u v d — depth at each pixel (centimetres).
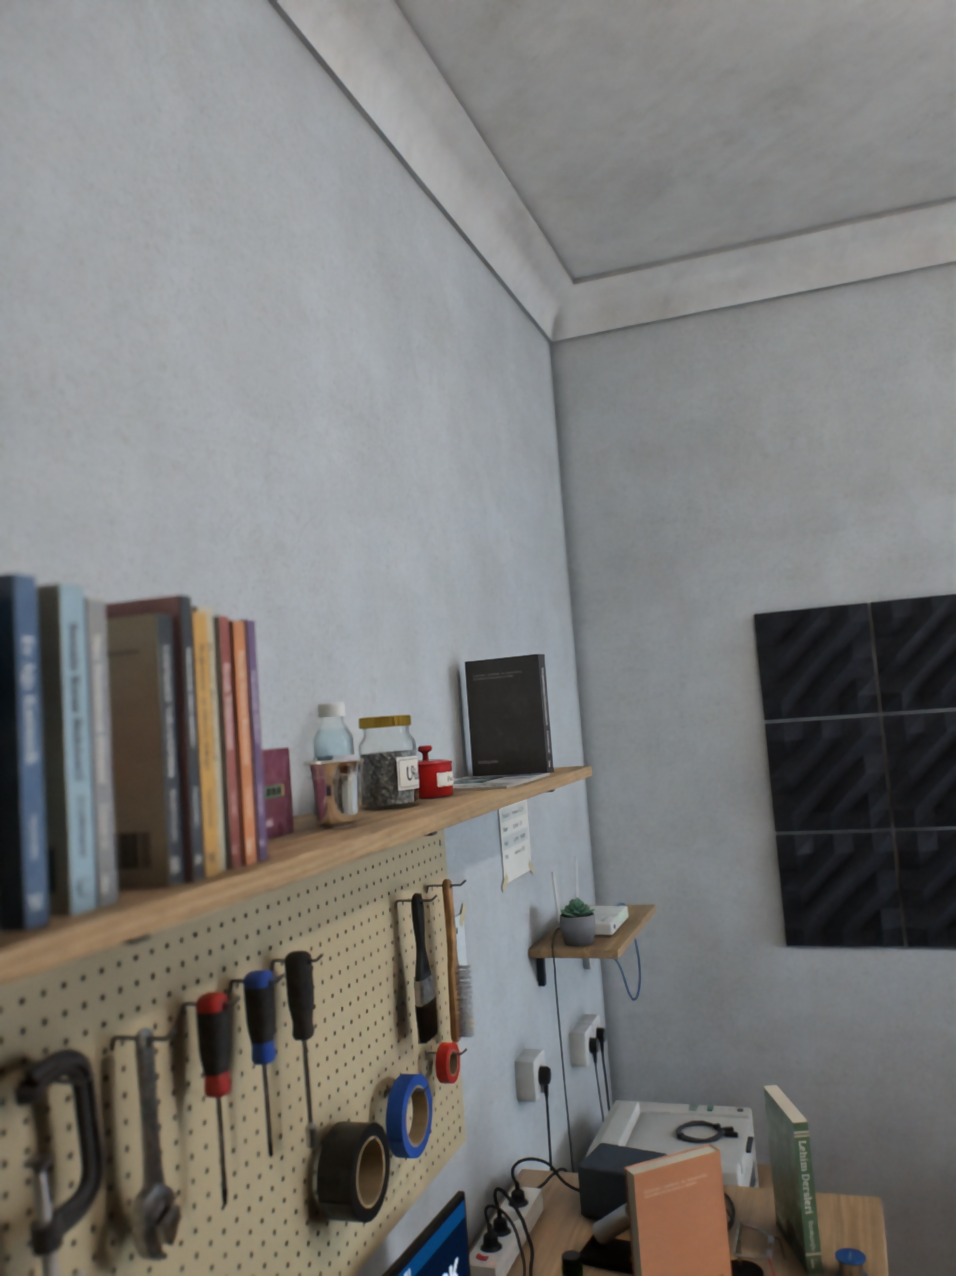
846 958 271.4
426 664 189.8
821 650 274.5
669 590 292.9
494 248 252.7
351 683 159.5
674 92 208.2
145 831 82.1
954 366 270.8
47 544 99.6
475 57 192.5
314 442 155.6
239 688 92.4
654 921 289.0
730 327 291.3
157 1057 102.4
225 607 128.1
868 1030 268.6
